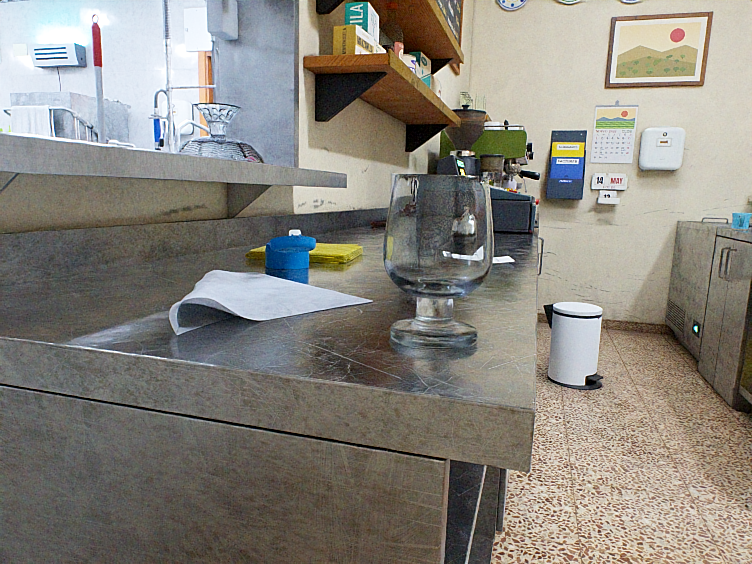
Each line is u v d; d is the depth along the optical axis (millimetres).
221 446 371
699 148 3861
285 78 1316
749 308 2559
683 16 3742
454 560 734
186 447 379
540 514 1727
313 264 872
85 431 404
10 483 437
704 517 1739
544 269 4301
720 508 1793
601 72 3962
